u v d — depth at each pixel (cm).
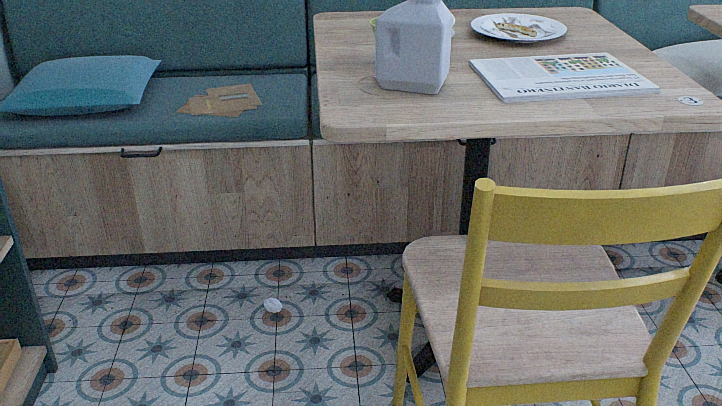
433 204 196.4
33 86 177.6
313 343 174.4
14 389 148.2
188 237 195.6
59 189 185.0
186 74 210.4
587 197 76.4
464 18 163.3
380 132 109.1
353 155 186.7
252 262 205.4
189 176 186.1
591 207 77.1
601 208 77.2
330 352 171.5
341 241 200.3
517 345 106.5
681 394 158.6
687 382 161.9
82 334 177.3
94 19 199.9
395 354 170.8
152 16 200.8
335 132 108.7
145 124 177.7
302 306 187.3
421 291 118.4
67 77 180.0
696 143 193.1
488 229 80.7
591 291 87.4
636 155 193.6
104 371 165.7
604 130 112.2
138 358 169.6
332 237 199.4
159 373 165.1
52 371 164.7
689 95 119.8
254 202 191.6
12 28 199.1
